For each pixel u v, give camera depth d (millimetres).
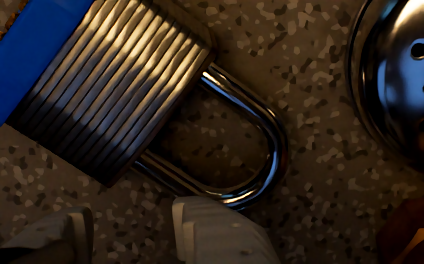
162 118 212
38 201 250
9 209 250
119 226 254
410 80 219
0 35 213
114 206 252
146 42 205
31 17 196
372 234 259
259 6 231
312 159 249
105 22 202
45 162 245
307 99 241
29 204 250
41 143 215
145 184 249
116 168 218
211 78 219
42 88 206
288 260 261
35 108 209
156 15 204
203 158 247
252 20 232
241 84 224
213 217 132
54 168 246
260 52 236
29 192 249
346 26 234
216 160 247
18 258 87
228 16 232
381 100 223
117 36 203
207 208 137
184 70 209
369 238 259
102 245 256
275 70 238
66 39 199
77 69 205
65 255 90
